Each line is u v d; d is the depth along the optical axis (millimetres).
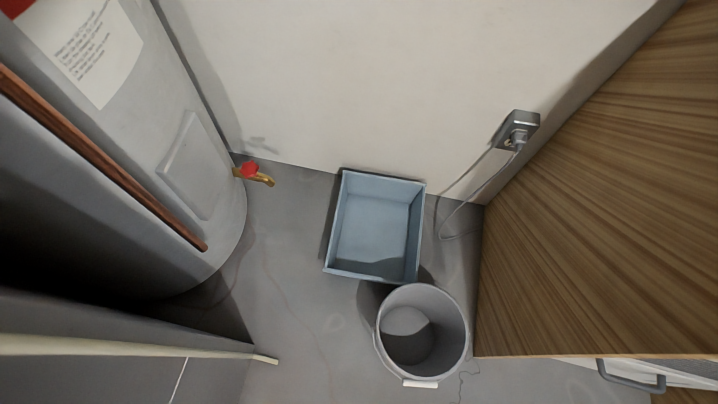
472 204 1206
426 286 887
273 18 721
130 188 521
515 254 882
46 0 377
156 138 600
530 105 766
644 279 479
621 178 564
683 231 439
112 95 488
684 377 740
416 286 893
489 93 763
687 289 419
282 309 1067
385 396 971
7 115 395
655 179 498
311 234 1164
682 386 833
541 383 984
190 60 897
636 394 976
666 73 525
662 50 544
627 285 505
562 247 683
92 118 475
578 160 694
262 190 1230
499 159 960
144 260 774
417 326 1042
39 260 626
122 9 480
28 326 279
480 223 1178
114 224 626
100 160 452
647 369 759
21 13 361
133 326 414
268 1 688
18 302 267
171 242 791
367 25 683
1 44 358
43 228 544
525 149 898
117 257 712
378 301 1076
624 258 521
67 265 672
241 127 1127
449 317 922
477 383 984
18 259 611
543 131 826
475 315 1058
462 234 1156
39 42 384
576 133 723
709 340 385
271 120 1052
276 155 1238
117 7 469
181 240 817
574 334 594
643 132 540
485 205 1204
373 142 1030
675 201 459
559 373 995
